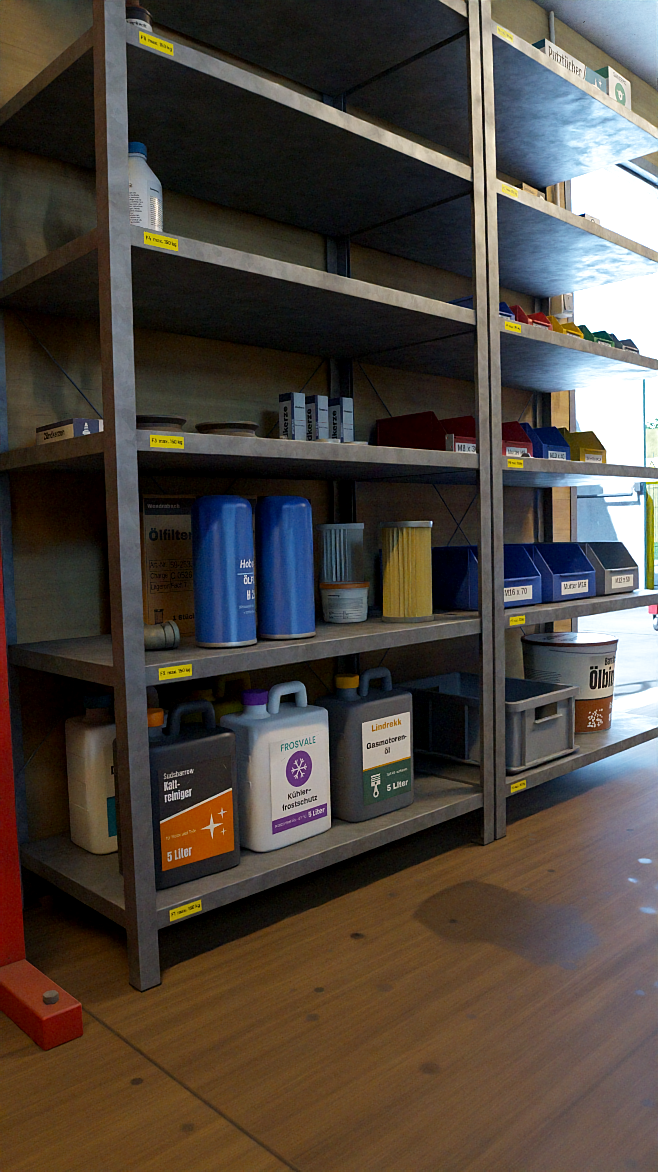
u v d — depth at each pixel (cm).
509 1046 115.1
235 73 138.4
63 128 151.2
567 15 282.1
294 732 160.3
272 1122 101.0
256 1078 109.7
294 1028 121.2
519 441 232.1
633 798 220.4
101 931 153.0
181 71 133.6
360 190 184.6
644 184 338.2
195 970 138.5
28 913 160.8
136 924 130.9
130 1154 95.7
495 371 187.7
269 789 156.6
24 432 163.9
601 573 237.1
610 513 809.2
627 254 231.5
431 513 245.9
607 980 131.3
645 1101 102.2
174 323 174.9
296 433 193.1
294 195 186.5
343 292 156.5
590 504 822.5
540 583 214.9
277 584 156.8
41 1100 105.5
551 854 184.4
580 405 822.3
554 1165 92.1
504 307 205.0
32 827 167.4
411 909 159.5
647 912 154.4
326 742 166.8
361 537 200.5
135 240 127.2
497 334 187.9
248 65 196.8
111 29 122.5
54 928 154.4
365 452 161.6
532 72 201.6
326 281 153.6
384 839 168.7
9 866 130.5
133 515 128.2
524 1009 124.2
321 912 159.3
